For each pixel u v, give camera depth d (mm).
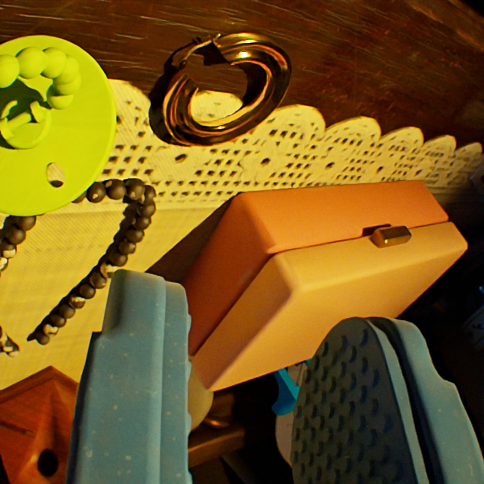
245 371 293
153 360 67
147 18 153
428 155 328
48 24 137
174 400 64
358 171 302
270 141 236
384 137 284
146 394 62
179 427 61
